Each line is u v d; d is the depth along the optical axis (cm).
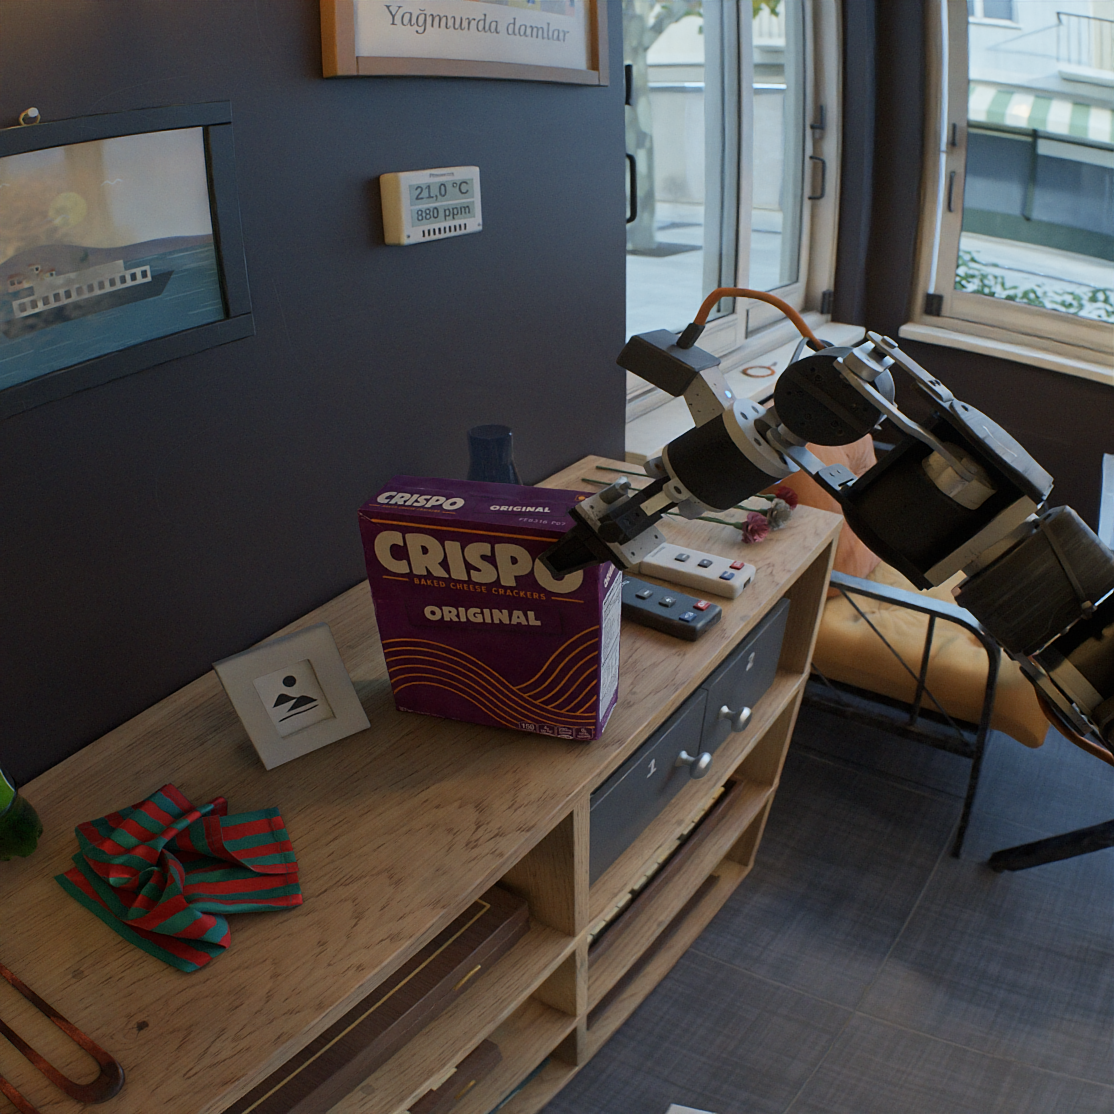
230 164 50.8
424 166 69.1
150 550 62.3
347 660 72.3
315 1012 41.2
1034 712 124.8
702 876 108.9
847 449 149.3
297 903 48.0
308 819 55.5
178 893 44.4
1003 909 131.8
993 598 36.6
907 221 179.0
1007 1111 92.3
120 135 42.7
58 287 45.1
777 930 134.0
